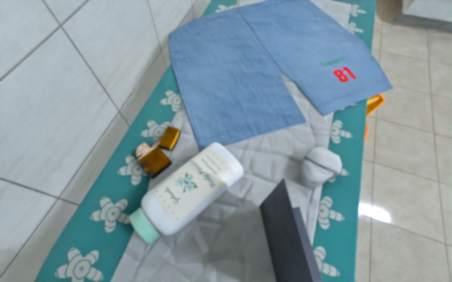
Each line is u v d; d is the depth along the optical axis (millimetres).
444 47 1735
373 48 1732
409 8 1717
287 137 363
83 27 335
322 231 300
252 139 359
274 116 378
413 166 1286
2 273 342
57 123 344
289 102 391
